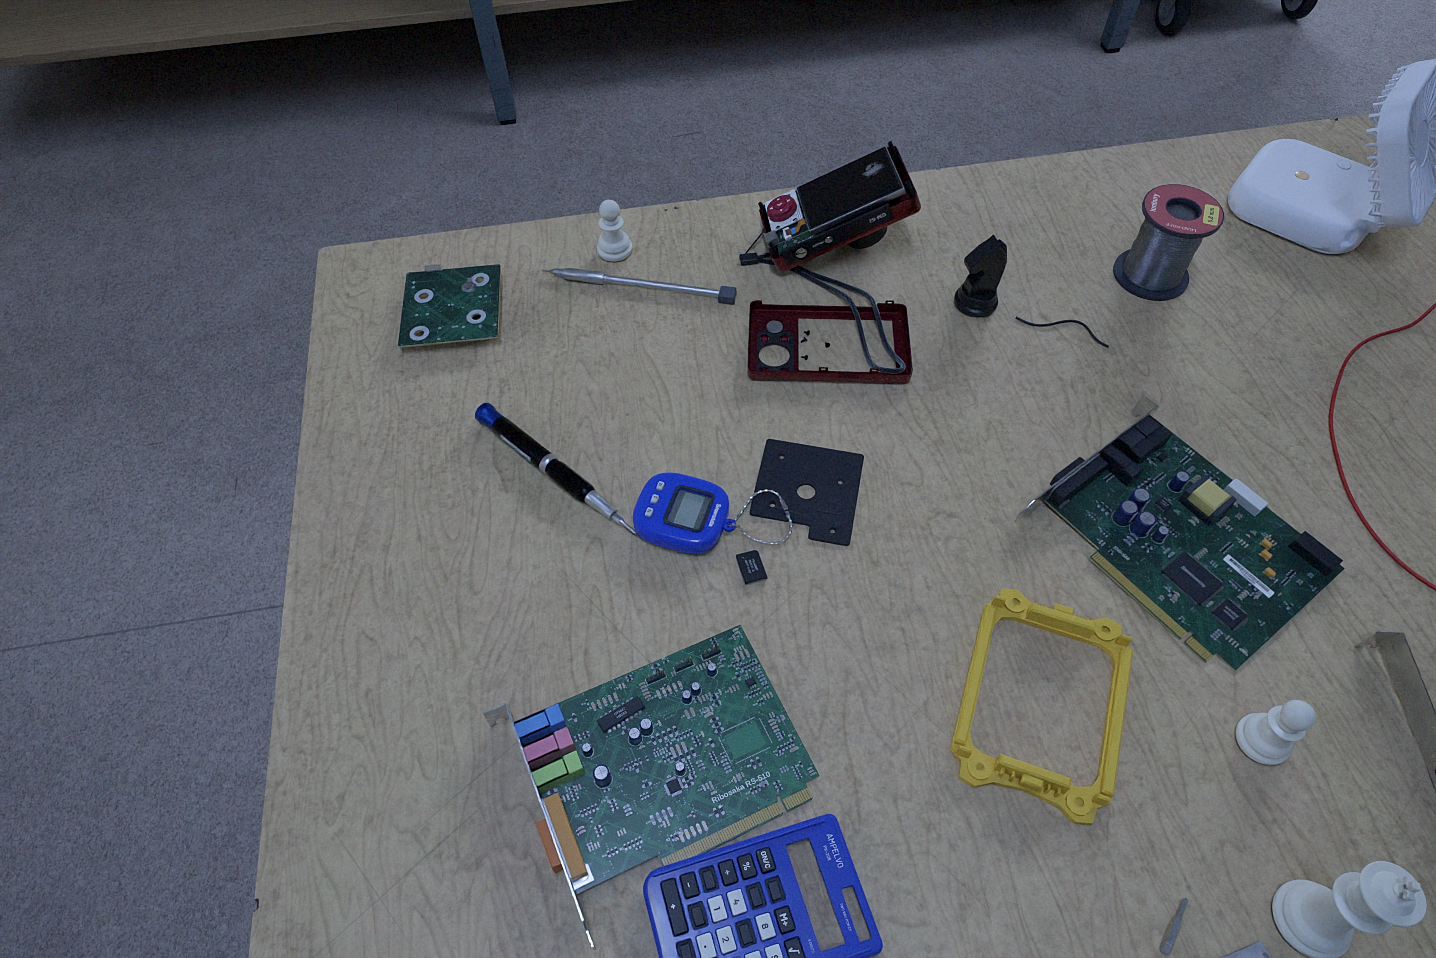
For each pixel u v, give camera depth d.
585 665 0.491
